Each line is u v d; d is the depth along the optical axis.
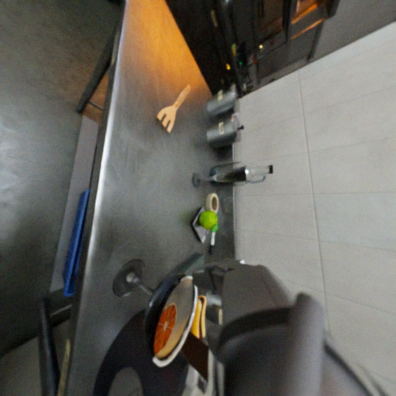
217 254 0.653
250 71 2.007
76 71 0.802
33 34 0.657
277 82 0.629
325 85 0.514
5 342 0.542
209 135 0.606
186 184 0.437
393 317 0.353
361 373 0.371
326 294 0.434
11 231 0.569
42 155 0.661
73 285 0.582
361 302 0.389
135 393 0.053
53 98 0.707
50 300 0.657
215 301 0.484
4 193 0.559
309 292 0.459
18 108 0.604
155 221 0.309
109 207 0.221
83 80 0.832
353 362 0.382
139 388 0.059
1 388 0.411
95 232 0.202
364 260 0.396
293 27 1.485
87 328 0.187
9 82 0.586
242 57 1.450
